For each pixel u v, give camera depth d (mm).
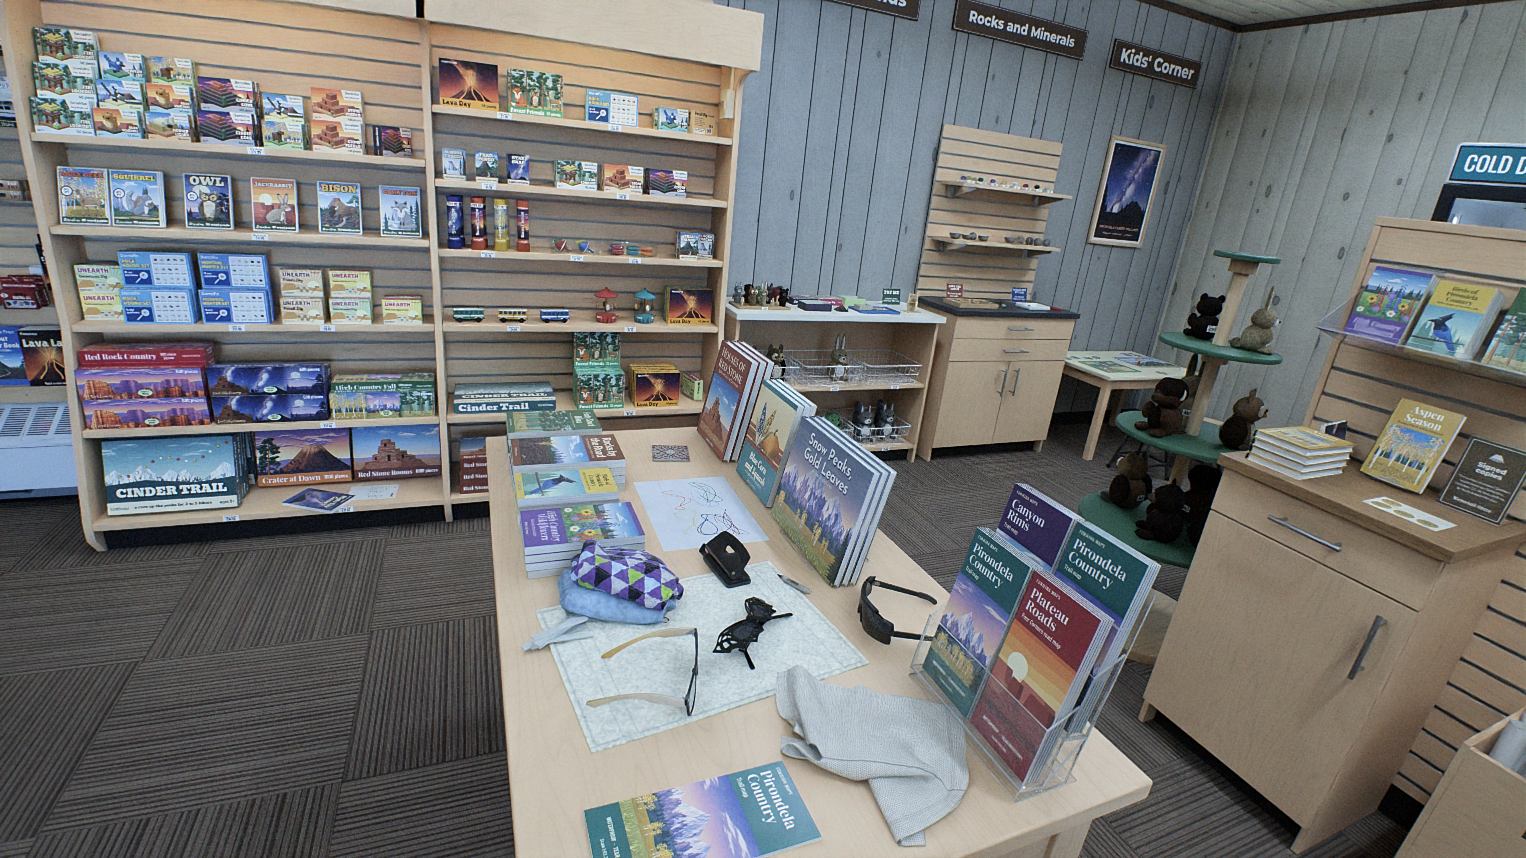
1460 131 3284
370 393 2567
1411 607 1408
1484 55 3172
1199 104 4360
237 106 2217
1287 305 4110
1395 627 1436
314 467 2695
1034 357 3981
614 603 1031
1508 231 1509
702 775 785
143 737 1645
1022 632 829
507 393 2876
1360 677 1500
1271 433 1705
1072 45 3832
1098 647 752
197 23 2206
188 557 2373
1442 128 3354
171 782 1539
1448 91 3317
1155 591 2746
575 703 868
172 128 2132
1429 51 3376
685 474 1570
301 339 2655
